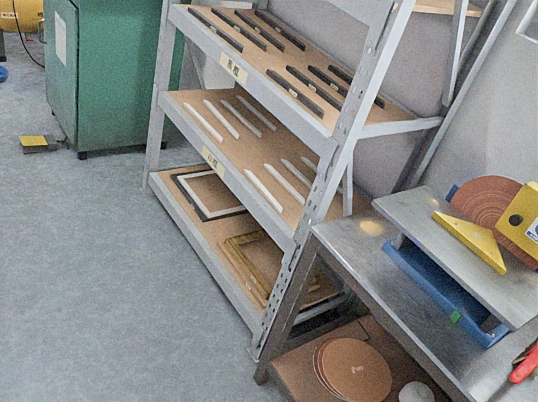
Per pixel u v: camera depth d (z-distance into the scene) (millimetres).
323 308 1827
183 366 1626
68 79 2159
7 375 1448
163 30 1815
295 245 1401
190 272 1970
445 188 1494
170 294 1853
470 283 947
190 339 1717
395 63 1553
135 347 1635
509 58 1265
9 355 1498
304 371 1548
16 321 1595
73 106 2177
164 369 1599
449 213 1140
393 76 1569
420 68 1483
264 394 1623
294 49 1697
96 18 1964
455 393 981
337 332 1714
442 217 1086
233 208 2107
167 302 1819
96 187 2233
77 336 1610
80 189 2192
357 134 1176
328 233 1234
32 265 1790
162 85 1943
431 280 1146
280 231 1456
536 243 1012
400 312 1075
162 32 1824
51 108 2503
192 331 1746
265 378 1629
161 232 2110
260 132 1875
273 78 1424
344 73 1587
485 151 1367
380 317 1110
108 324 1677
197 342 1715
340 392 1514
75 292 1746
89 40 2004
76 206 2098
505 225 1058
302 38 1821
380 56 1036
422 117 1511
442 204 1165
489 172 1369
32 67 2960
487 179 1093
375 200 1098
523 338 1115
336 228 1260
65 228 1980
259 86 1402
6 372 1454
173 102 1906
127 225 2089
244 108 2031
